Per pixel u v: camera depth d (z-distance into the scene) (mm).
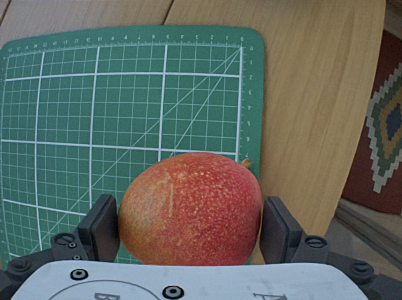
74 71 191
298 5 185
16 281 80
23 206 199
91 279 68
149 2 190
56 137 194
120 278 70
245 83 187
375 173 919
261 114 187
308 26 186
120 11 191
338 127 189
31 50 192
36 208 198
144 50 188
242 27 185
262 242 146
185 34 186
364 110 187
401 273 936
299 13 186
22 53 192
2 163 198
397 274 937
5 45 193
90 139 193
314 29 186
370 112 909
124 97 190
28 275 83
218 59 186
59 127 194
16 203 199
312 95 189
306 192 192
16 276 80
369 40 184
